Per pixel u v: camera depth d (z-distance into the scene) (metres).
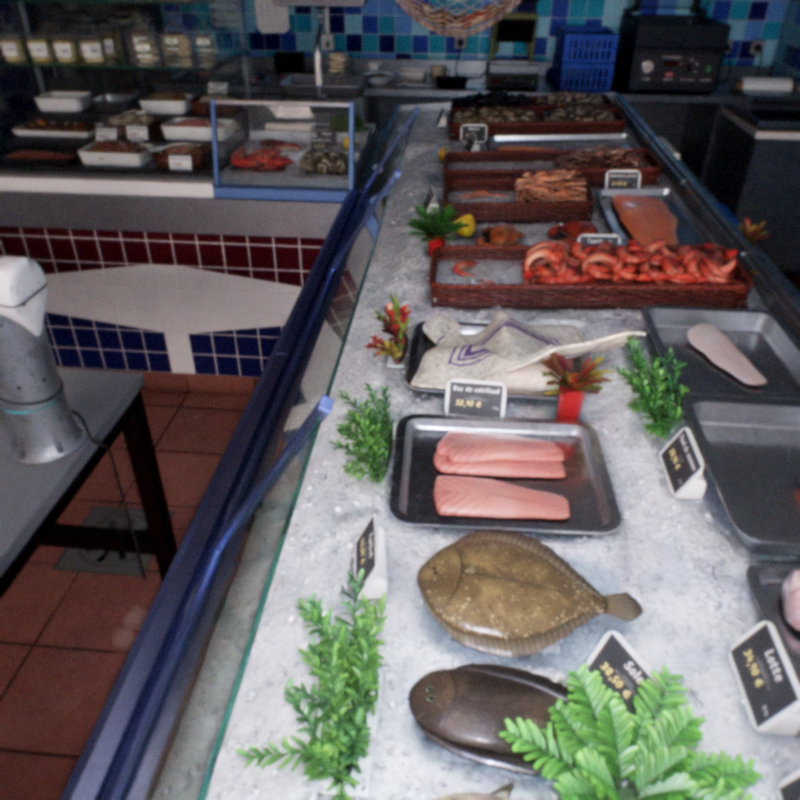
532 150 2.552
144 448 1.842
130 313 2.923
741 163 3.772
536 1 4.035
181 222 2.661
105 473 2.642
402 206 2.208
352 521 1.005
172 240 2.726
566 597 0.855
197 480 2.611
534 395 1.245
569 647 0.835
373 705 0.733
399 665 0.810
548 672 0.802
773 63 4.442
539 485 1.073
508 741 0.648
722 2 4.301
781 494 1.006
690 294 1.488
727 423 1.143
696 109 4.472
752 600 0.843
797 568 0.865
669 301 1.502
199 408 3.000
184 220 2.657
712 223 1.862
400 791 0.693
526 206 1.964
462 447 1.100
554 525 0.975
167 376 3.071
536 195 1.987
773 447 1.097
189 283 2.822
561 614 0.837
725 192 3.976
